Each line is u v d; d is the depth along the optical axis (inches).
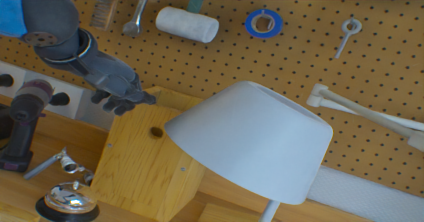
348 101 31.39
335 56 35.57
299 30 37.84
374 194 39.65
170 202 35.27
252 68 39.56
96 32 43.15
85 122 45.39
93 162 43.26
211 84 40.88
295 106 24.96
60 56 22.38
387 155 37.72
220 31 39.75
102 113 45.79
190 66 41.13
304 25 37.65
